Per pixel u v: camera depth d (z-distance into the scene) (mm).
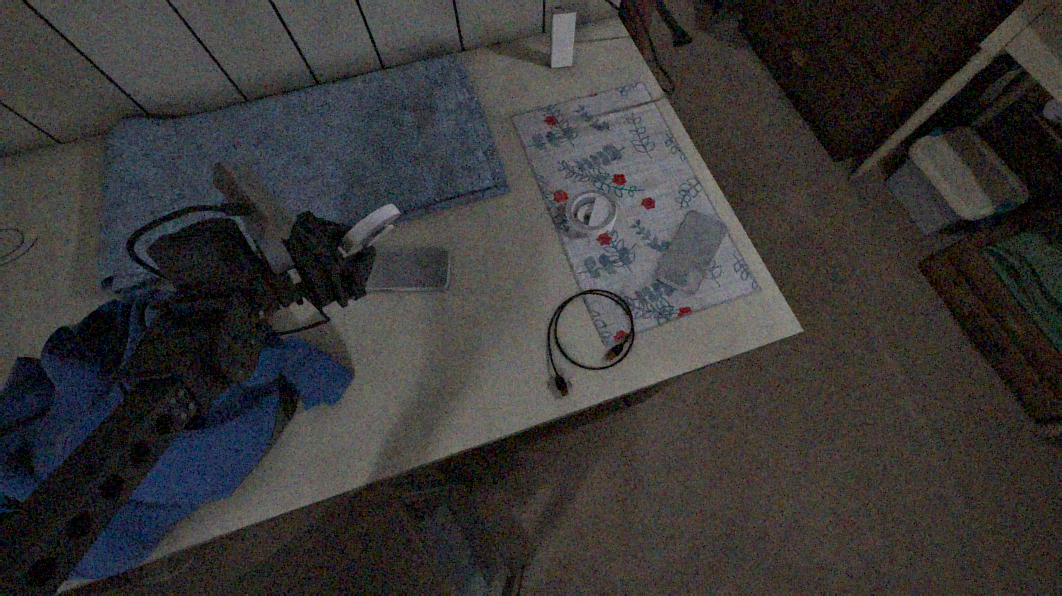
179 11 654
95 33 644
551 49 808
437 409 603
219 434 508
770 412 1453
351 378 615
